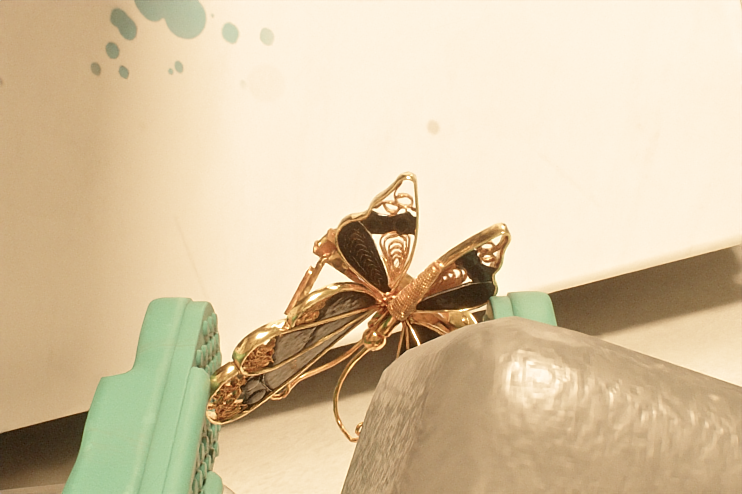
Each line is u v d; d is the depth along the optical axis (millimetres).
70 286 474
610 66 409
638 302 494
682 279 502
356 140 434
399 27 417
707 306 466
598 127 417
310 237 449
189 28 430
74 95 447
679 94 408
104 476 160
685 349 435
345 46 423
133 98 443
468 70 418
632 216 425
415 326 198
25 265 475
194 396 177
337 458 446
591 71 411
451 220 437
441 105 424
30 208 466
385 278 197
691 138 412
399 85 424
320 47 425
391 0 415
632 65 408
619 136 416
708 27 399
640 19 402
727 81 404
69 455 550
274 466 459
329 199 443
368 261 195
